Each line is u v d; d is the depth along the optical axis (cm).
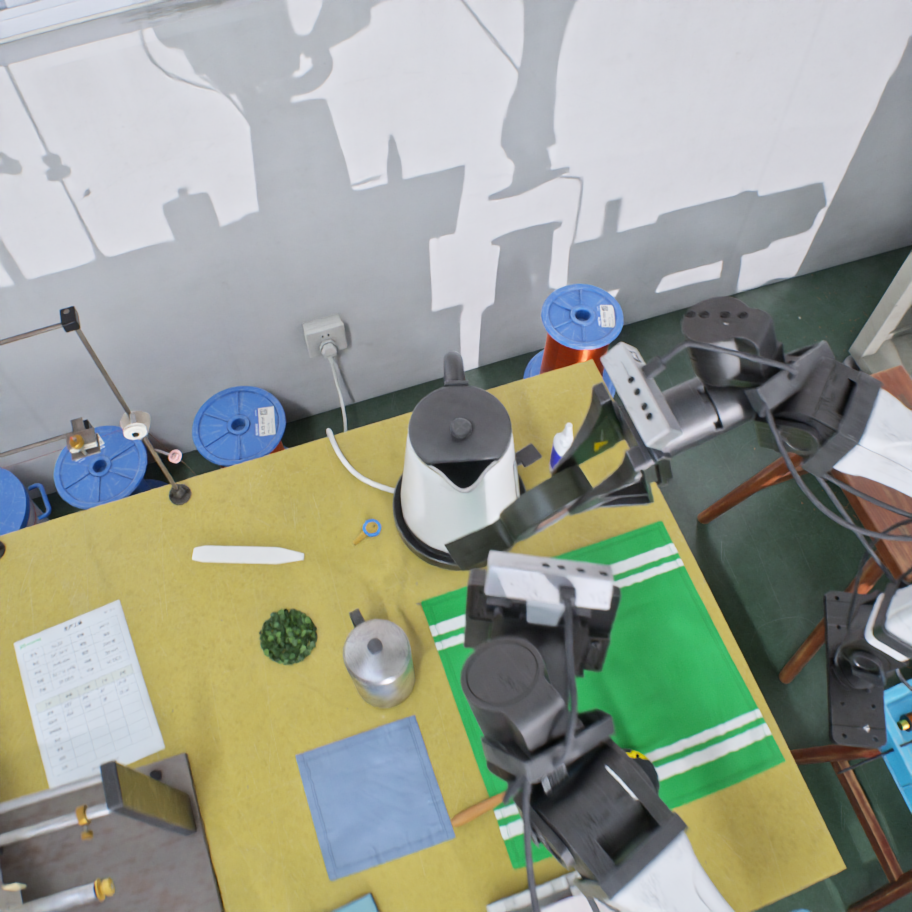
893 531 143.8
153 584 112.4
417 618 110.5
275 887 94.9
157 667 107.1
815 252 230.4
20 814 97.0
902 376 159.3
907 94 185.7
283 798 99.7
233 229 155.4
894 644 90.7
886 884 163.1
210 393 193.7
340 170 152.4
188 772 99.9
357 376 207.8
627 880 53.1
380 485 118.4
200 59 124.6
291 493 119.0
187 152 137.8
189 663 107.4
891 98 185.2
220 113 133.8
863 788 172.4
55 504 203.0
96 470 178.4
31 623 109.6
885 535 71.9
